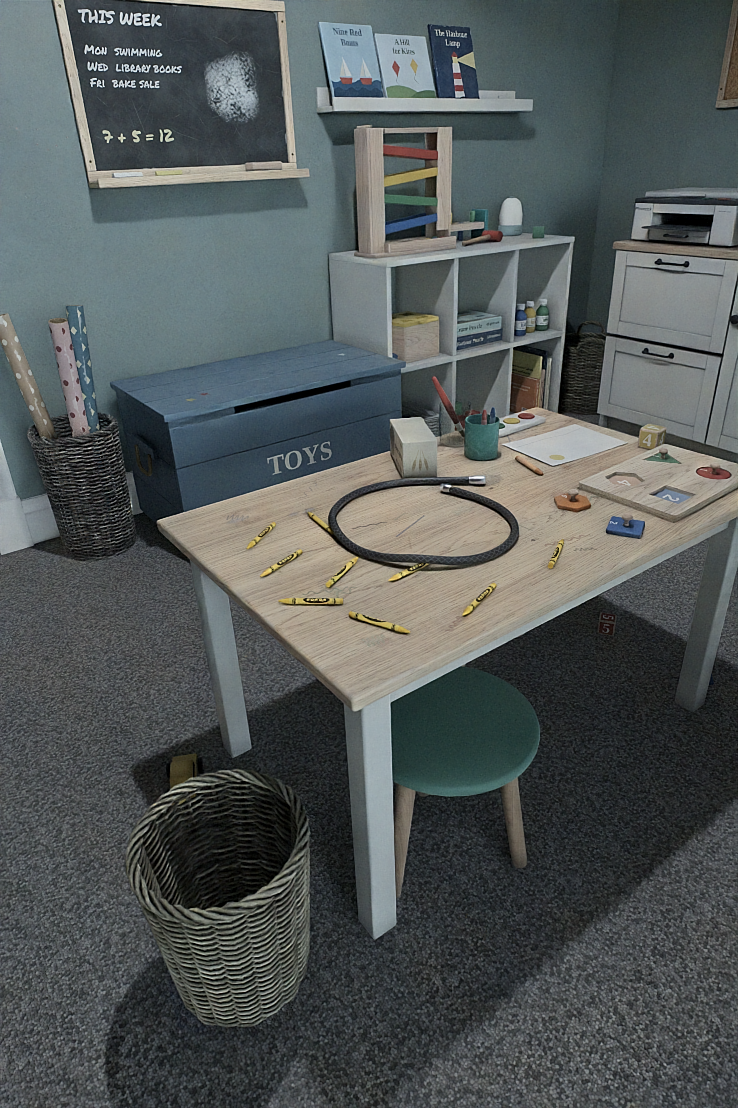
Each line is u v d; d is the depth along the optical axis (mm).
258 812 1073
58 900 1188
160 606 1967
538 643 1761
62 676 1711
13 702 1634
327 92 2338
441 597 995
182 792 1028
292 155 2341
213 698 1622
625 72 2982
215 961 906
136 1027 1009
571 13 2796
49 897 1194
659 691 1591
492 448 1418
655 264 2630
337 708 1578
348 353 2453
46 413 2086
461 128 2699
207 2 2036
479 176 2828
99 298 2177
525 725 1095
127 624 1895
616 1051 961
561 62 2855
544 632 1800
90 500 2107
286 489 1338
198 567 1130
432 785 1000
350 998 1034
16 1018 1025
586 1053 961
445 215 2501
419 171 2376
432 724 1104
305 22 2229
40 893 1201
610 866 1209
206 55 2092
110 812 1346
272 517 1235
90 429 2166
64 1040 997
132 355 2298
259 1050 978
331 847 1261
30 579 2120
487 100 2595
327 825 1303
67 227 2057
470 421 1447
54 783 1415
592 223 3293
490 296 2775
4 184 1931
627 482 1300
